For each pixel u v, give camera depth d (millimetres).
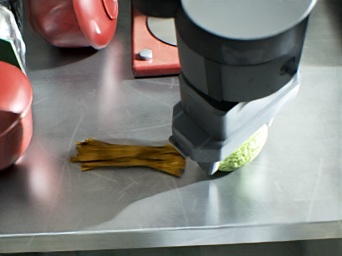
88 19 569
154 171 514
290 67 334
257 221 465
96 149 534
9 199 515
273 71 334
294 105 545
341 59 581
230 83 344
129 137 545
